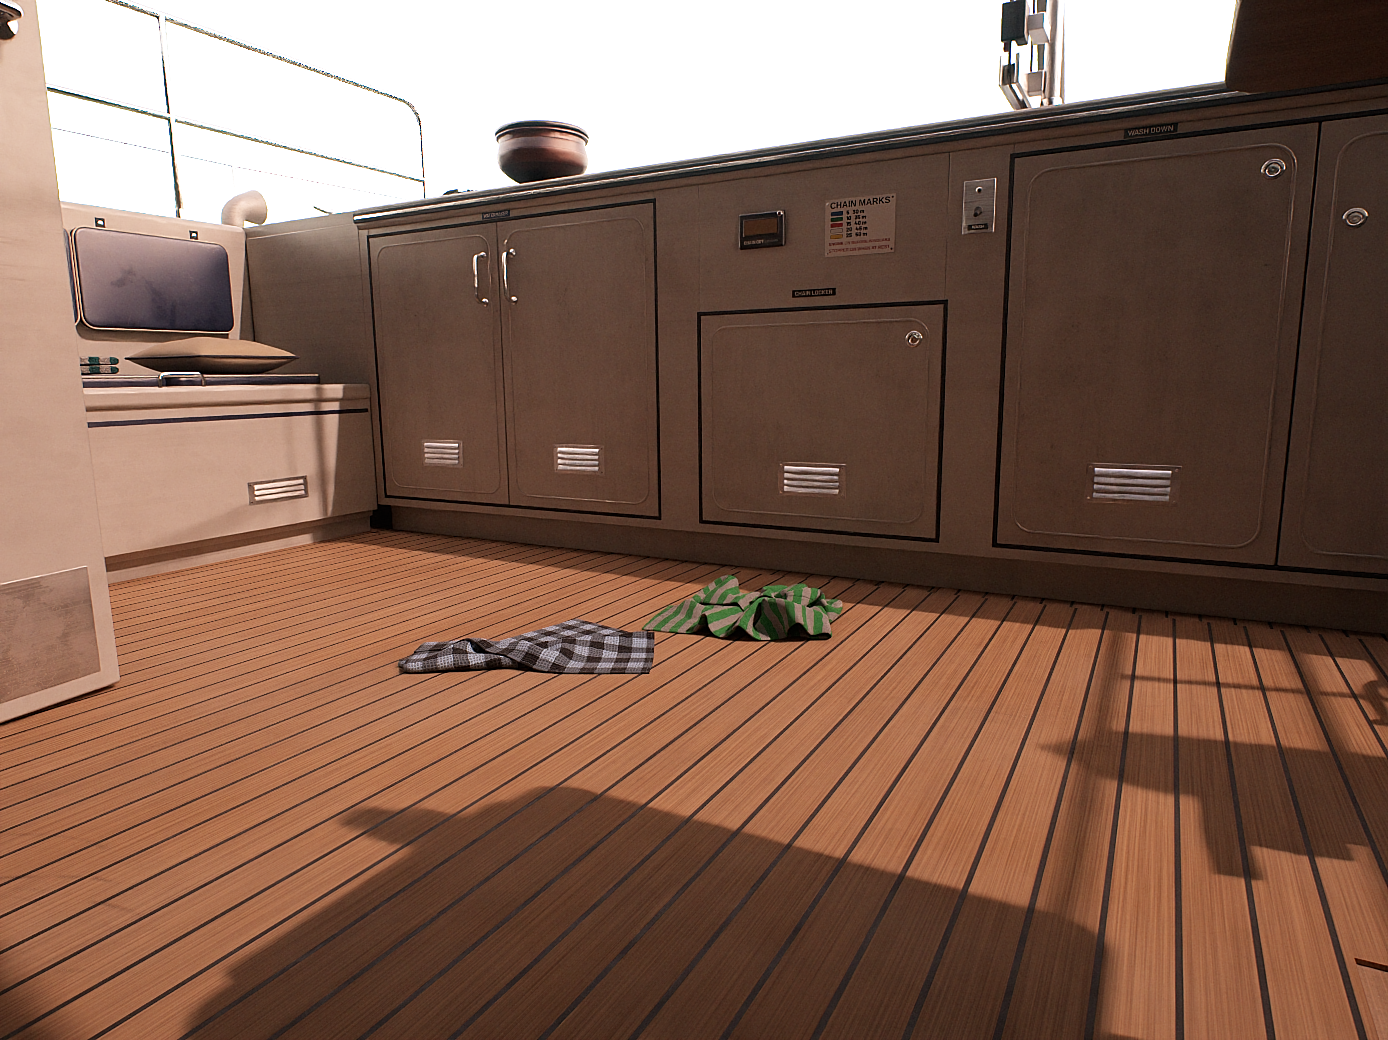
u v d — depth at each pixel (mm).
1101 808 908
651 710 1192
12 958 688
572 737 1106
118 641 1535
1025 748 1056
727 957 683
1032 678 1297
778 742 1083
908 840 852
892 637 1507
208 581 1988
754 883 783
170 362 2286
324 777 1001
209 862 826
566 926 725
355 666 1388
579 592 1848
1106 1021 610
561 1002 636
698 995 642
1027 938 701
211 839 867
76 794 964
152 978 665
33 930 724
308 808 929
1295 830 858
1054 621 1591
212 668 1385
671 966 674
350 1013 627
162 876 803
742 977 660
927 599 1757
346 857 833
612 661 1390
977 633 1524
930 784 967
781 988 648
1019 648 1439
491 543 2432
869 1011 623
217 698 1254
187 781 994
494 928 723
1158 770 993
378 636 1549
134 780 997
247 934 717
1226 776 975
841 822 888
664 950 693
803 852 833
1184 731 1099
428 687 1290
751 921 728
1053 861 811
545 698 1241
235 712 1200
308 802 942
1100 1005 625
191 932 720
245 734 1125
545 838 864
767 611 1538
